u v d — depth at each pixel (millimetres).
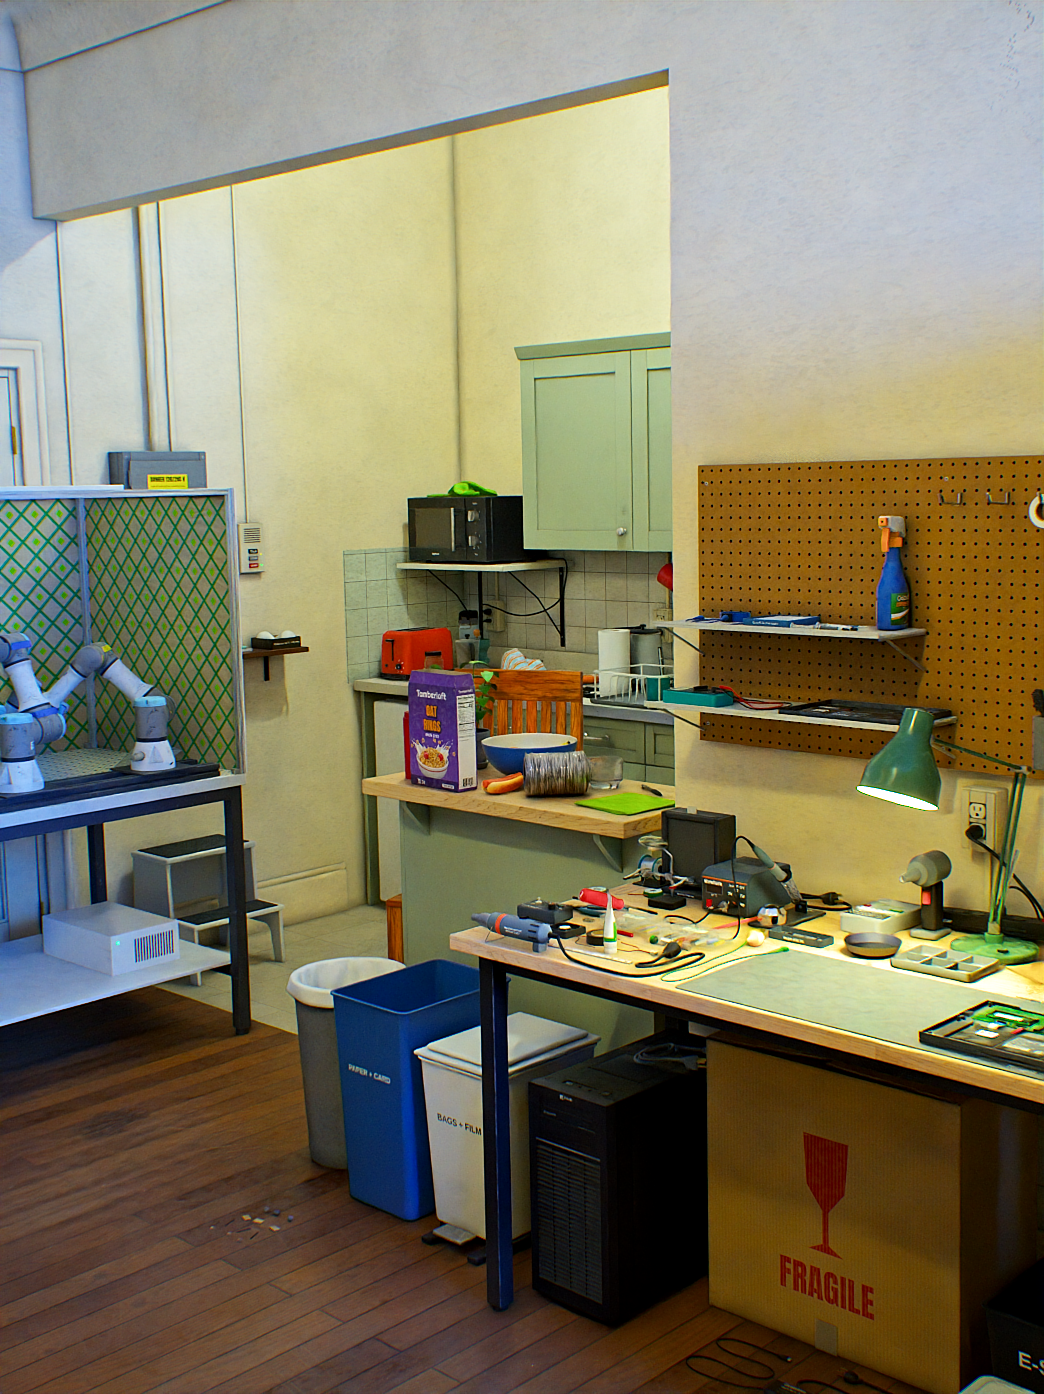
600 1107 3268
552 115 6379
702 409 3665
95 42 5083
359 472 6533
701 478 3659
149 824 5952
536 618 6712
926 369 3278
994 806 3222
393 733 6442
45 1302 3494
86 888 5787
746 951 3166
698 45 3574
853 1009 2806
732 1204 3343
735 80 3518
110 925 5108
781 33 3429
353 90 4337
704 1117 3492
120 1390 3149
